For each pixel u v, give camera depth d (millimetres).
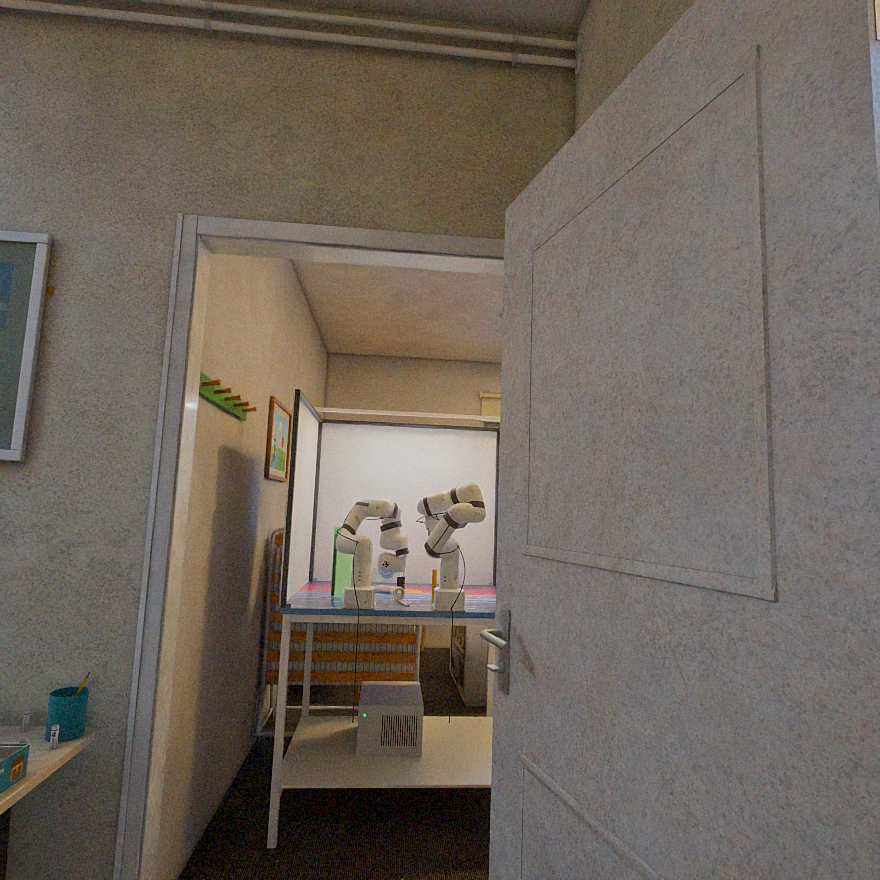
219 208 1625
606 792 867
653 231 860
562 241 1117
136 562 1495
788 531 613
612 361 934
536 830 1047
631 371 885
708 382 735
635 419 867
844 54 593
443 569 2371
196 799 2146
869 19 573
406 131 1704
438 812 2478
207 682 2213
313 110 1685
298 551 2634
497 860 1180
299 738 2645
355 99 1701
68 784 1420
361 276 3745
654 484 817
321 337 5135
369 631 3209
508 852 1139
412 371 5705
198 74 1666
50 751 1270
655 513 810
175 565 1540
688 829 712
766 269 664
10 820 1399
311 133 1676
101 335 1554
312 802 2522
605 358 953
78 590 1474
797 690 590
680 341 789
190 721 2034
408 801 2561
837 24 603
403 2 1701
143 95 1643
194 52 1672
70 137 1610
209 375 2061
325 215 1651
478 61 1753
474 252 1667
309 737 2660
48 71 1626
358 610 2218
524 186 1718
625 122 949
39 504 1490
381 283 3850
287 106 1679
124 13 1619
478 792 2667
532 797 1068
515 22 1756
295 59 1699
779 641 613
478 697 3809
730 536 684
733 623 671
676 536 768
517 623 1175
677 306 800
